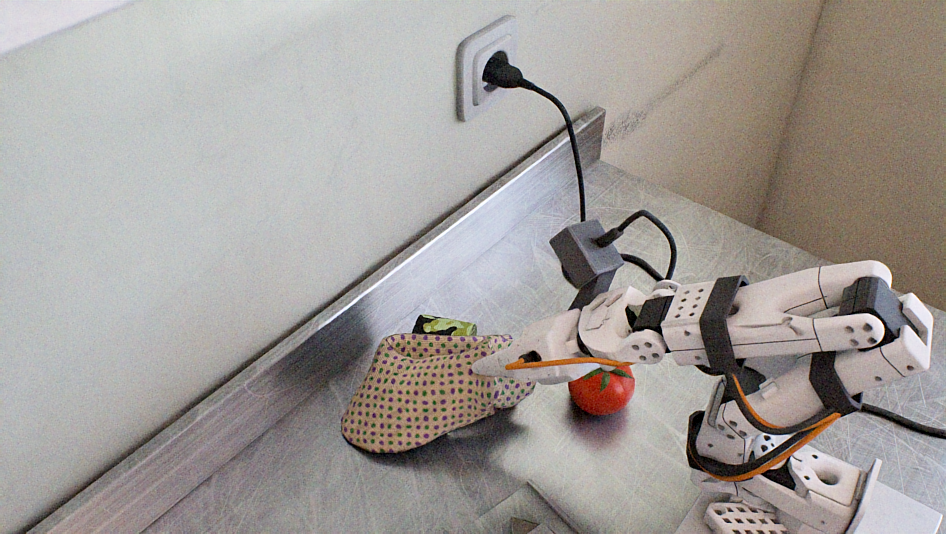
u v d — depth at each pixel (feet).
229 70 1.882
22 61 1.514
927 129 5.186
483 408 2.322
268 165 2.104
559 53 2.969
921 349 1.649
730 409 1.898
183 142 1.870
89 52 1.606
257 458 2.385
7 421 1.826
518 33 2.714
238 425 2.336
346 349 2.591
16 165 1.590
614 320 1.995
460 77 2.546
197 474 2.289
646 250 3.034
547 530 2.117
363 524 2.237
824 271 1.790
